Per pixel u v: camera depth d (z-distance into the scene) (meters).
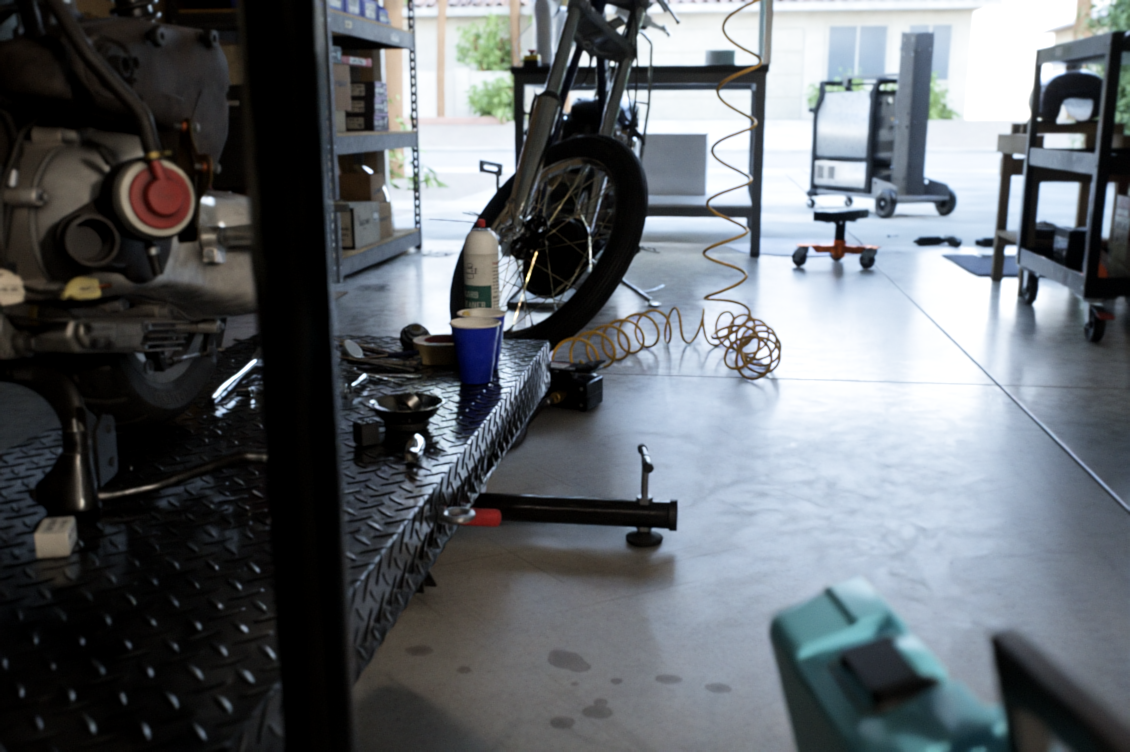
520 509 1.667
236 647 0.929
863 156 7.291
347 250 4.504
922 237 5.502
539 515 1.665
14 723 0.813
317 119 0.541
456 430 1.575
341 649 0.603
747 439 2.199
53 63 1.060
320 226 0.551
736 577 1.538
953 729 0.462
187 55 1.274
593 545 1.655
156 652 0.921
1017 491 1.890
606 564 1.584
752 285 4.225
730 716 1.181
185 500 1.286
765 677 1.263
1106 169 3.013
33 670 0.891
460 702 1.210
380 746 1.126
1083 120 4.026
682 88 6.175
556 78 3.005
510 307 3.730
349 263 4.406
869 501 1.842
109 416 1.287
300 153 0.537
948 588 1.501
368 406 1.705
